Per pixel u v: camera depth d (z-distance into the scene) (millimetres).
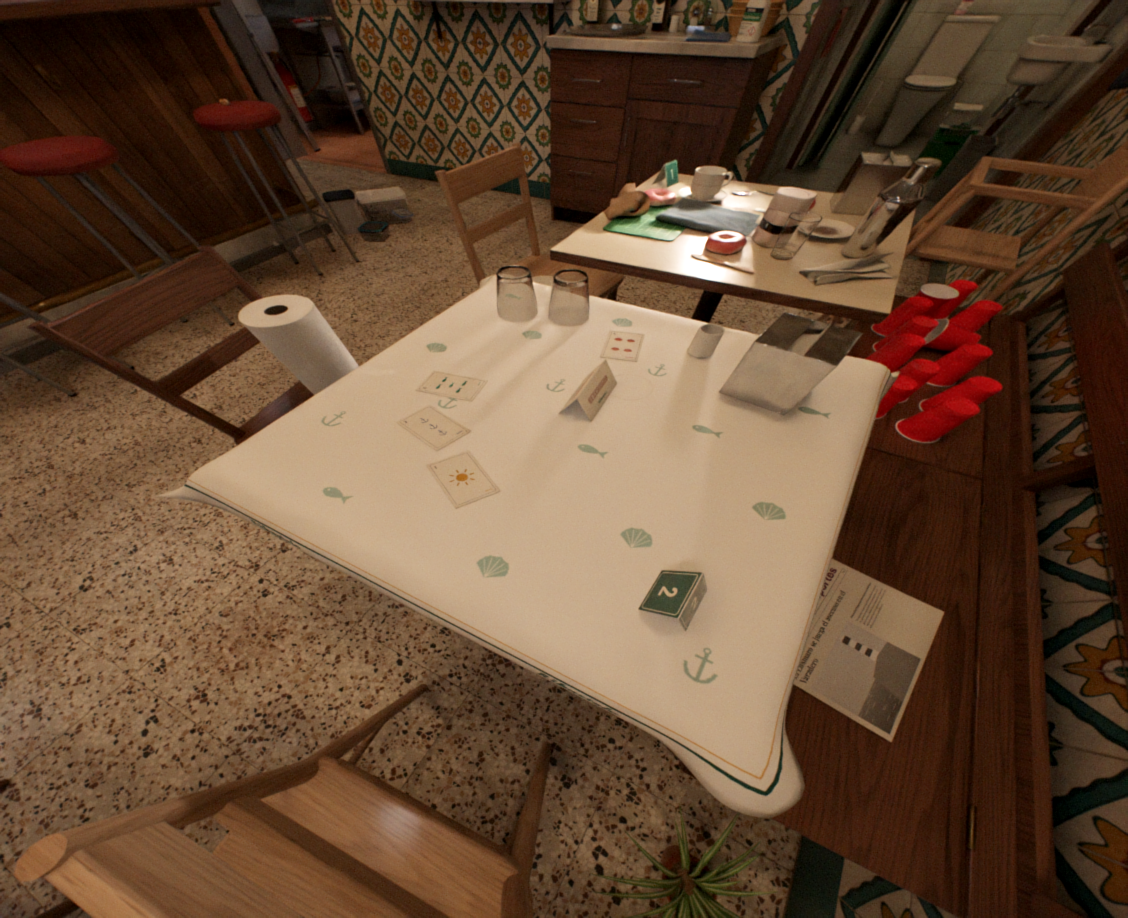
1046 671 576
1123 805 438
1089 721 503
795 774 309
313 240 2429
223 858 468
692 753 316
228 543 1183
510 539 419
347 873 339
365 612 1054
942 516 735
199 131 1861
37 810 817
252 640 1014
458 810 809
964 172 2496
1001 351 1028
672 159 1978
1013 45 2967
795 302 714
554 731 888
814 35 1650
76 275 1786
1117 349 715
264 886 454
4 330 1698
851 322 1279
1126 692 489
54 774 852
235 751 873
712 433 507
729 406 536
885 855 463
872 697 556
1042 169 1061
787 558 399
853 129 3610
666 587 365
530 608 373
